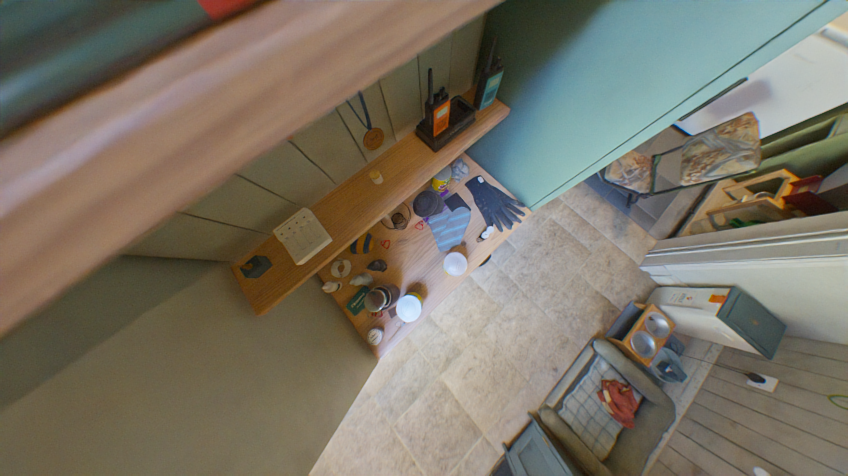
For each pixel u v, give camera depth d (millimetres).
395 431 1225
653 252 1475
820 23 178
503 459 1169
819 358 884
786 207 1279
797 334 983
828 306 827
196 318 301
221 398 258
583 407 1177
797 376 894
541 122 477
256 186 332
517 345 1350
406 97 420
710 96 260
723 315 1003
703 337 1175
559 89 398
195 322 296
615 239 1550
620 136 371
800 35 189
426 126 437
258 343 355
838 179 1008
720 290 1086
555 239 1563
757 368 1012
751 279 992
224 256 393
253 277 379
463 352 1347
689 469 926
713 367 1146
